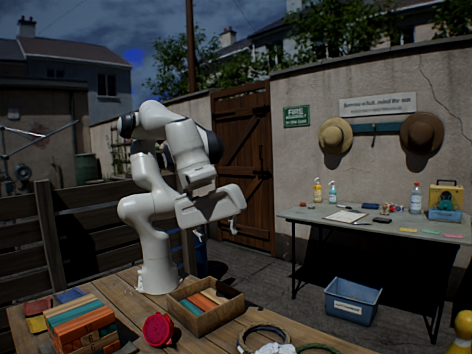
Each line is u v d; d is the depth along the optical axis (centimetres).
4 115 520.0
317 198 241.9
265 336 75.0
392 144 207.8
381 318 180.3
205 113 356.0
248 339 73.8
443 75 174.4
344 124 230.0
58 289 125.4
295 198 278.3
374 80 210.3
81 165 599.4
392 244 216.3
